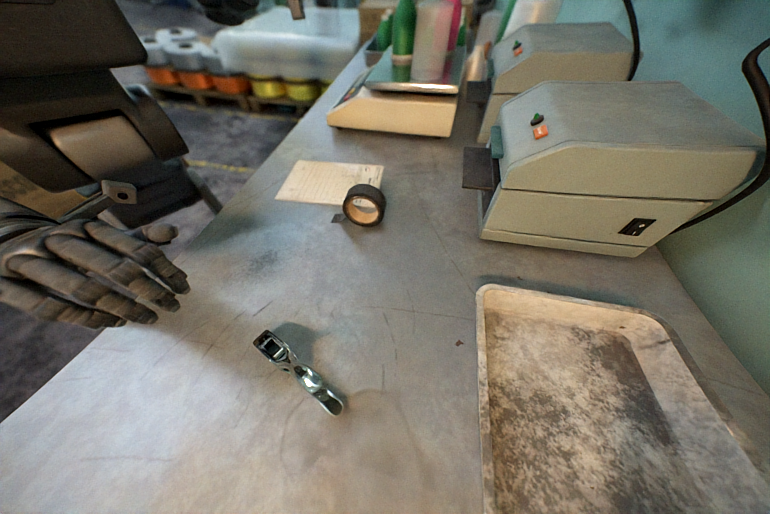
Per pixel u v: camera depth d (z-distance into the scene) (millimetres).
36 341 1226
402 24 627
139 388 311
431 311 358
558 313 334
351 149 642
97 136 507
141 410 297
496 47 624
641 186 316
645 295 365
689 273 383
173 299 239
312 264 418
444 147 633
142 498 254
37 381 1121
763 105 262
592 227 369
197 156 2201
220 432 280
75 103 470
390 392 296
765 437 274
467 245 433
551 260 407
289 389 302
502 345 322
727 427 244
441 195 518
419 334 338
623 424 272
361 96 624
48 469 273
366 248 436
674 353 283
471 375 305
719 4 452
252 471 259
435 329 342
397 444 266
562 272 392
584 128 318
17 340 1234
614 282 379
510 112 412
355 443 268
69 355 1178
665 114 333
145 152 555
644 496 243
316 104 816
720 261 355
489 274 394
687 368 271
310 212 498
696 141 294
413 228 462
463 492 244
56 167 491
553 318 339
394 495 244
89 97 476
